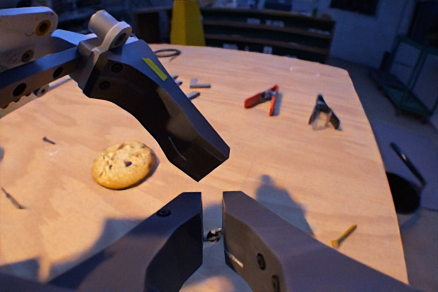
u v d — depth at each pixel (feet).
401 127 6.445
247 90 1.401
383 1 10.272
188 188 0.729
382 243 0.535
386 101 8.238
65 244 0.518
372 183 0.740
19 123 1.073
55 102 1.298
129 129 1.014
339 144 0.944
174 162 0.355
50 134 0.975
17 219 0.556
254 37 9.607
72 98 1.337
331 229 0.593
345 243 0.550
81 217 0.602
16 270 0.423
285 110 1.192
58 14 20.904
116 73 0.293
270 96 1.336
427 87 7.353
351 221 0.610
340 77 1.759
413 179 4.358
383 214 0.621
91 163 0.810
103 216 0.614
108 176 0.707
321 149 0.912
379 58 12.491
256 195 0.709
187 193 0.300
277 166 0.823
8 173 0.725
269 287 0.171
